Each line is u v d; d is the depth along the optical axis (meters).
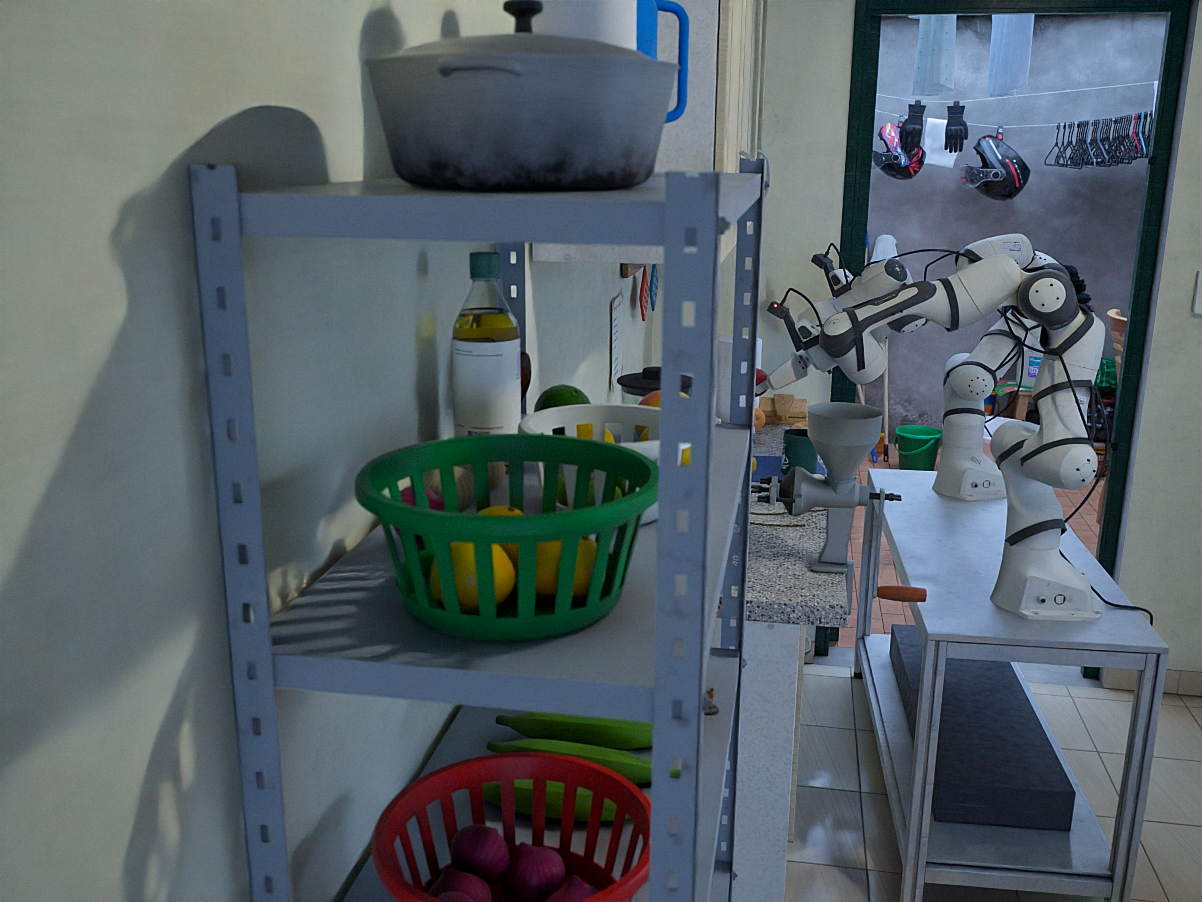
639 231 0.768
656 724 0.857
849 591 2.093
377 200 0.794
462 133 0.860
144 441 0.788
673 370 0.784
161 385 0.805
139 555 0.790
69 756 0.724
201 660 0.882
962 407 3.162
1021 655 2.275
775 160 3.309
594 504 1.204
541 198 0.784
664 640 0.838
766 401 3.280
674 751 0.861
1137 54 5.725
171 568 0.832
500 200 0.779
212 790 0.910
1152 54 5.713
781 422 3.178
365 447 1.199
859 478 5.764
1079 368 2.267
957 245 6.114
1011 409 6.096
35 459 0.675
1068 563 2.396
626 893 1.001
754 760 2.026
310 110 1.022
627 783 1.163
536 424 1.272
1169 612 3.454
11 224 0.642
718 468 1.434
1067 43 5.769
